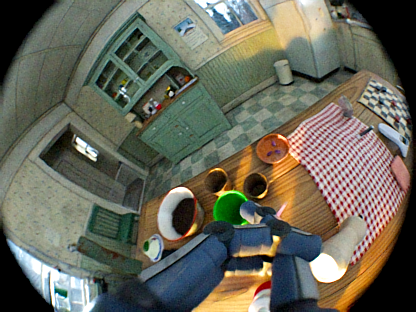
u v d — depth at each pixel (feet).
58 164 5.088
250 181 1.023
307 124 0.988
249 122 5.124
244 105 6.053
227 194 0.870
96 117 5.499
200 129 5.543
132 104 4.651
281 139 1.122
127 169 7.537
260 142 1.252
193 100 4.519
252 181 1.031
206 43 4.045
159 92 5.339
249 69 5.000
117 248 3.877
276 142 1.156
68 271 0.920
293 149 1.004
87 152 7.333
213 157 5.335
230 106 6.408
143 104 5.608
